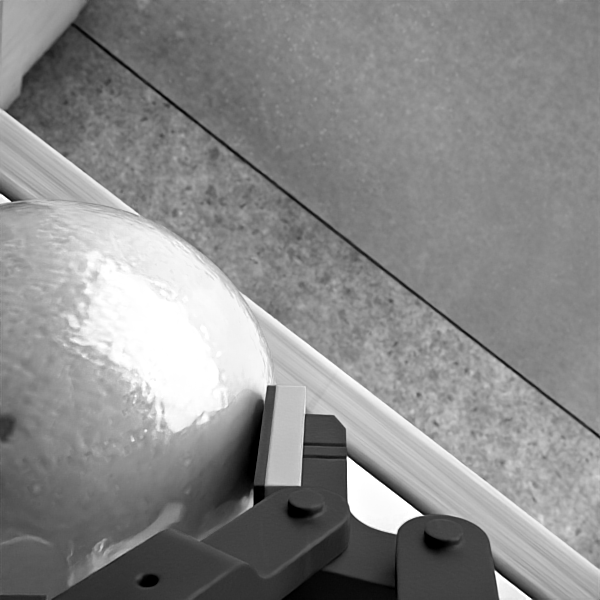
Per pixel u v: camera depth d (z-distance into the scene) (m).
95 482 0.172
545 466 1.269
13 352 0.172
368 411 0.319
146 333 0.178
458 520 0.152
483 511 0.322
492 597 0.136
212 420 0.183
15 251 0.182
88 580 0.130
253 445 0.193
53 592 0.178
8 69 1.101
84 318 0.175
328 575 0.149
